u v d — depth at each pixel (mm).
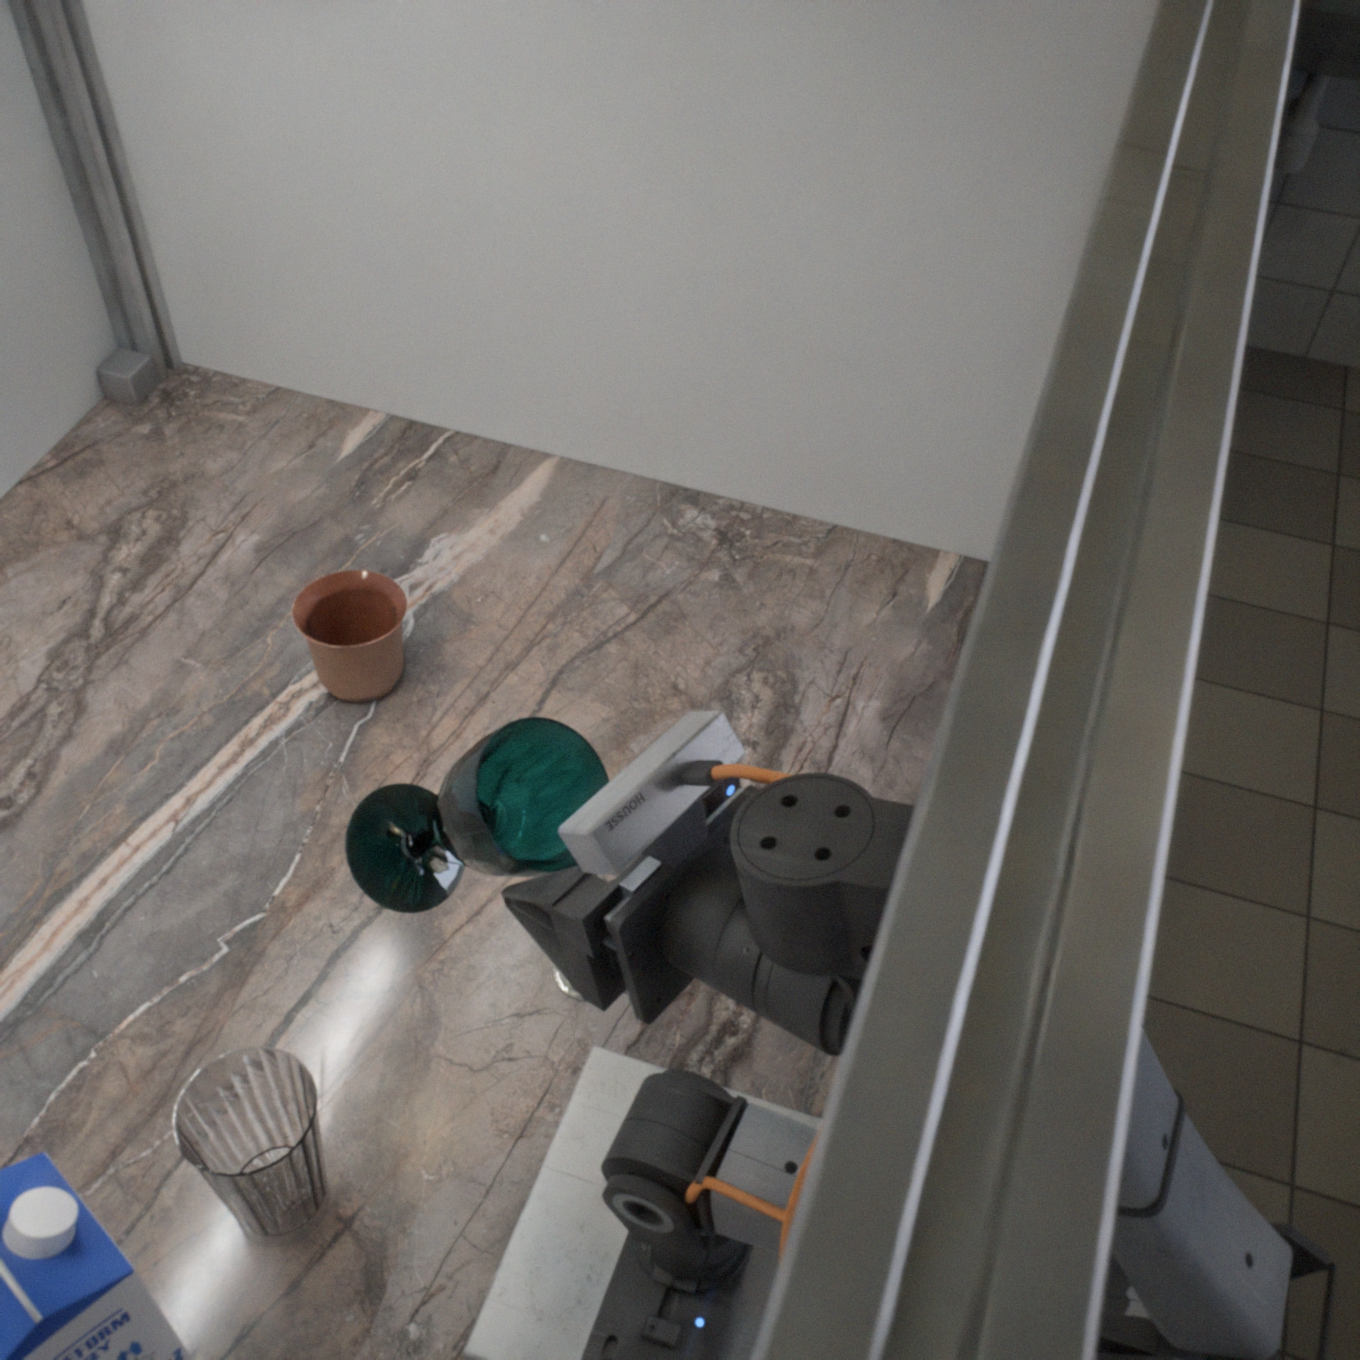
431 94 1208
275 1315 900
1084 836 238
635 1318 883
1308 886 2064
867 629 1306
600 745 1206
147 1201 944
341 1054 1015
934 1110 206
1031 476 298
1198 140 411
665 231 1229
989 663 263
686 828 659
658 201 1210
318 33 1202
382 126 1245
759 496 1403
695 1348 873
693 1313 886
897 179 1131
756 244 1210
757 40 1089
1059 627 282
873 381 1268
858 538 1385
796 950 587
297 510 1381
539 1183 946
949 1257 201
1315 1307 1680
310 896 1099
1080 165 1078
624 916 644
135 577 1314
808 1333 185
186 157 1334
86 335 1430
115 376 1451
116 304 1438
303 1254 925
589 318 1317
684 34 1103
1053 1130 204
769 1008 637
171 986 1045
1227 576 2481
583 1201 939
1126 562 285
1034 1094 208
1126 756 250
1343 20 2152
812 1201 196
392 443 1452
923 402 1267
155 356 1475
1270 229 2750
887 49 1063
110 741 1190
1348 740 2247
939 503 1340
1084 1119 206
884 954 222
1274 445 2721
